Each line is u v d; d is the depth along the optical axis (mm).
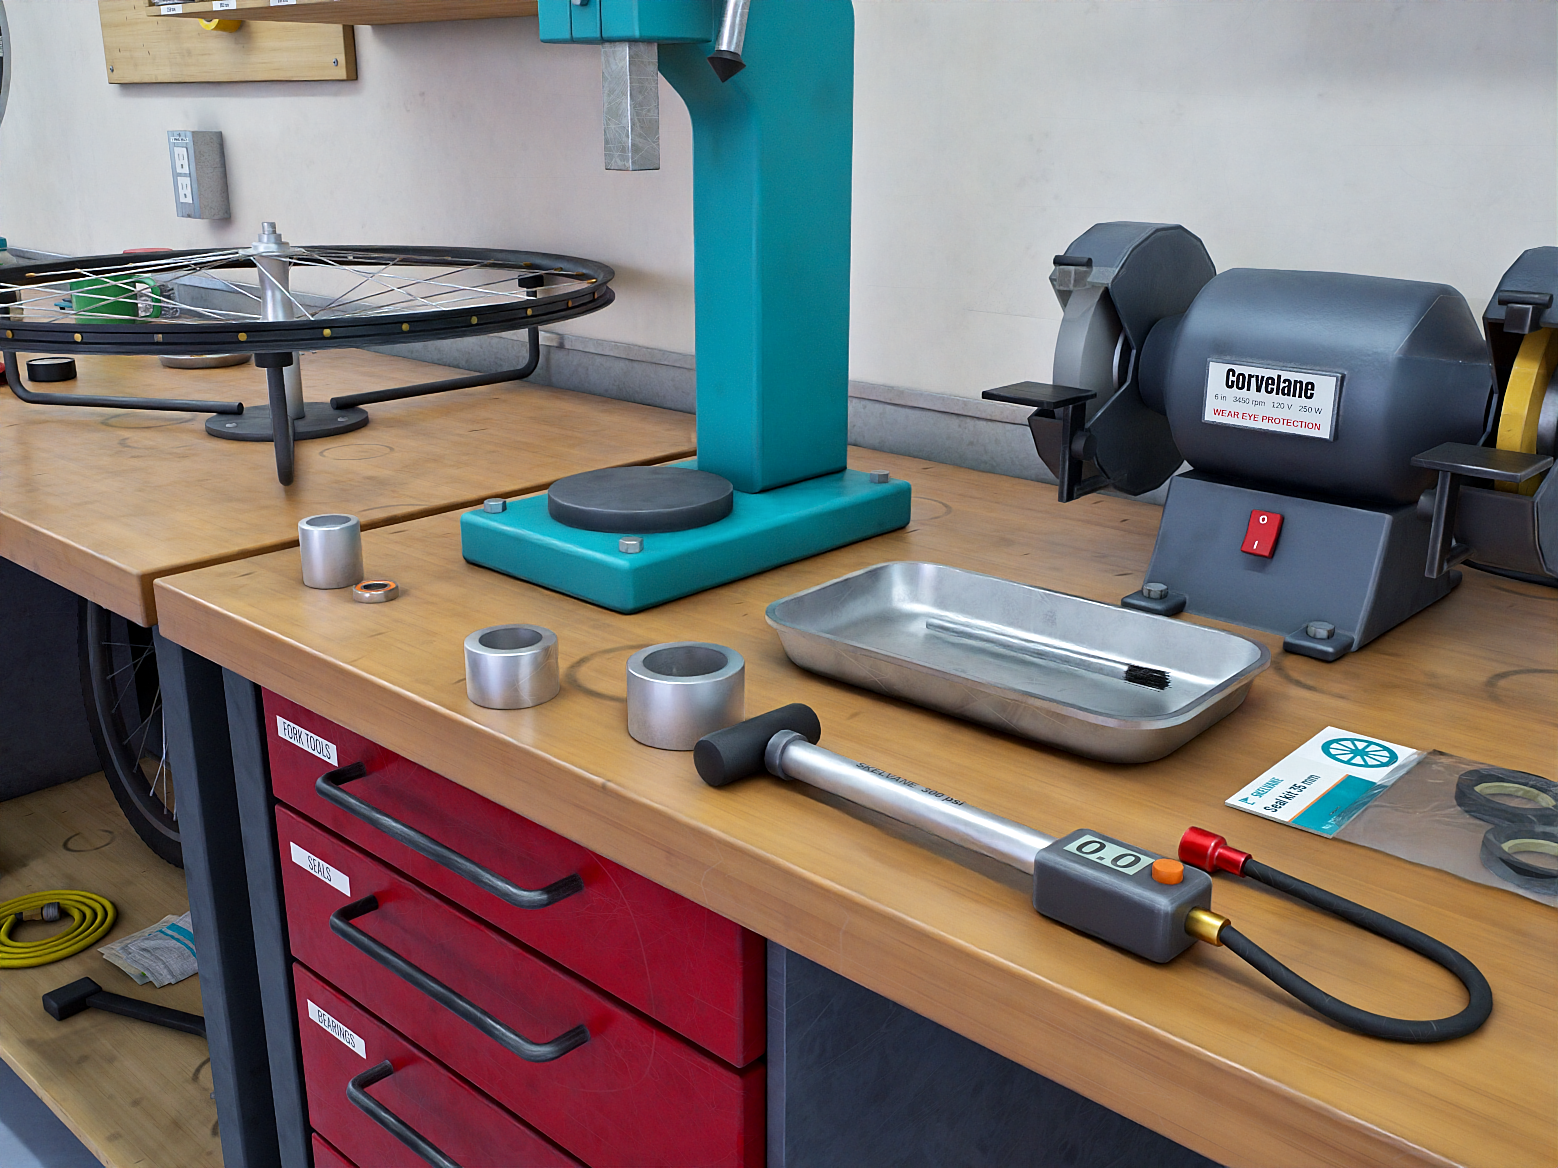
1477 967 538
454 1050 898
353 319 1129
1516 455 747
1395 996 521
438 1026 905
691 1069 736
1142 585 934
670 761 706
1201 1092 494
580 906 771
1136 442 970
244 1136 1170
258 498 1172
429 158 1727
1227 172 1079
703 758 676
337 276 1917
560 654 842
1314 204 1042
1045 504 1156
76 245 2428
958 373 1282
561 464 1282
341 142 1843
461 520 999
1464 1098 467
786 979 697
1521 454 750
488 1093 882
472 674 768
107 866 2150
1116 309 922
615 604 905
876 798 634
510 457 1307
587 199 1557
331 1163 1059
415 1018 923
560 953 794
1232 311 877
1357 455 833
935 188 1256
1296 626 867
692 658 755
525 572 962
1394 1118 458
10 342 1122
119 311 1919
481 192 1675
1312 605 864
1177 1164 1107
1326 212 1037
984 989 550
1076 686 793
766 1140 739
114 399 1468
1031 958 544
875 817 650
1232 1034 499
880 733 737
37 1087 1676
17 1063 1711
